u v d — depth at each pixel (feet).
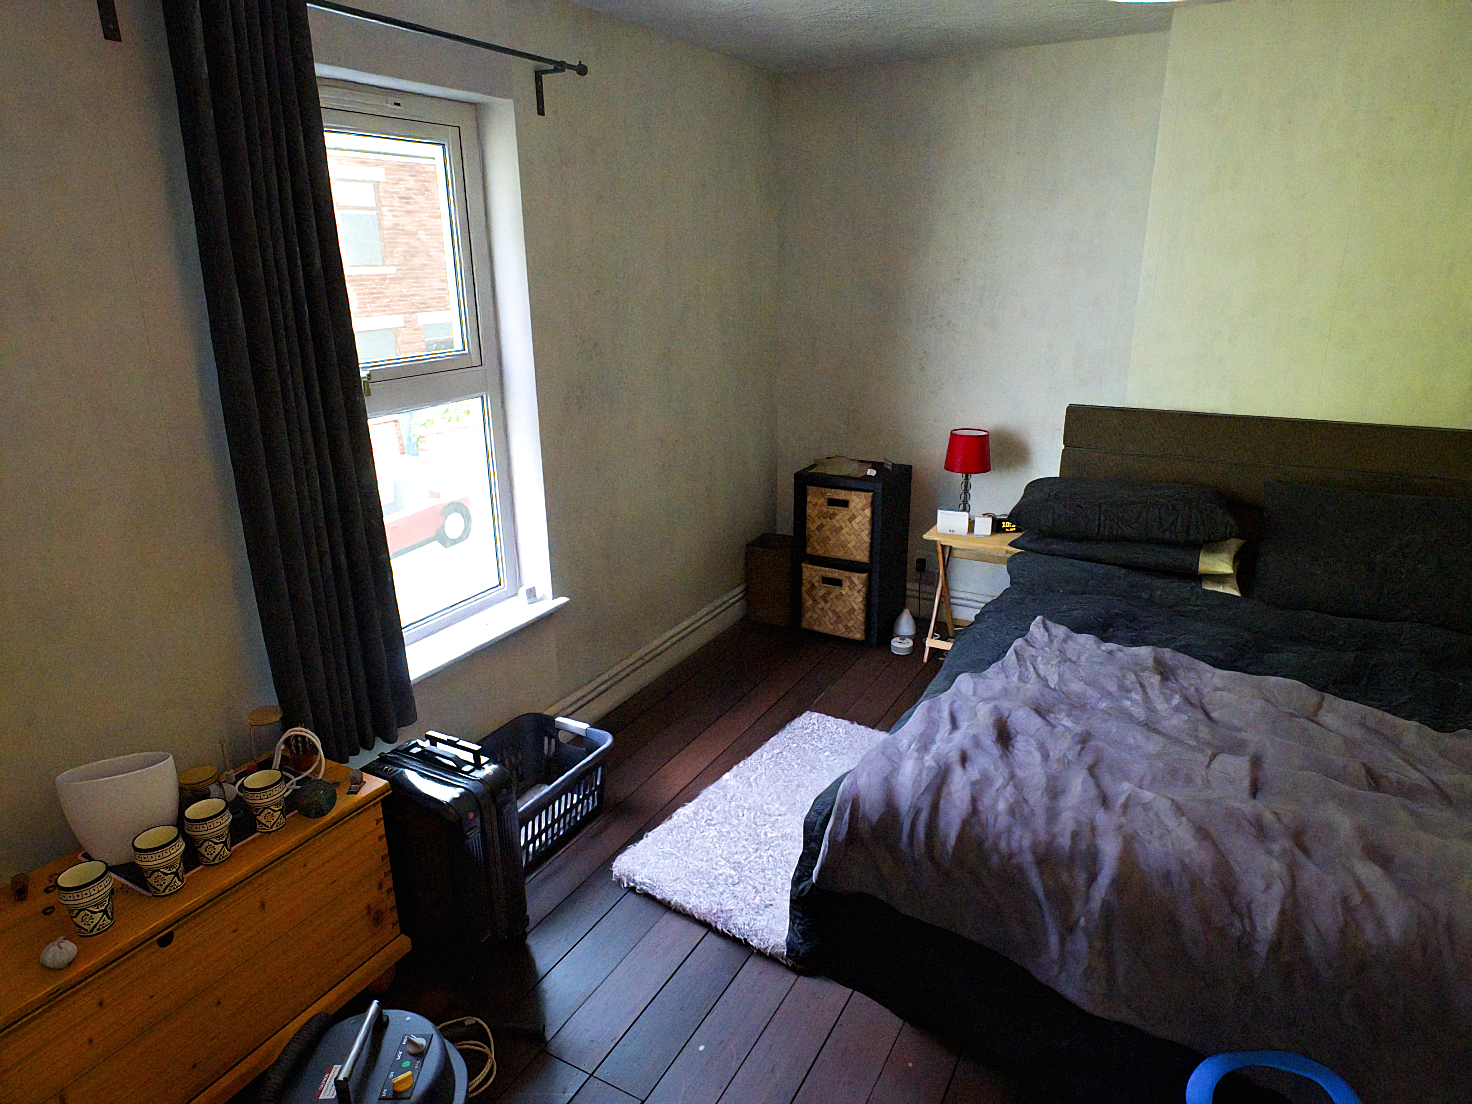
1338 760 6.286
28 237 5.640
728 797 9.716
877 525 13.124
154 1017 5.686
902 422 14.089
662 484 12.340
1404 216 9.571
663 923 8.158
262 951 6.306
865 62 12.774
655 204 11.294
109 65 5.891
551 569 10.536
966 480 13.147
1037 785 6.211
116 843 5.975
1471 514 9.167
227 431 6.689
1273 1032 5.376
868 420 14.347
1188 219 10.505
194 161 6.165
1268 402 10.627
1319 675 7.736
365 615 7.757
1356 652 7.841
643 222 11.132
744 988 7.432
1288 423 10.369
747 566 14.526
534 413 9.972
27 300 5.682
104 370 6.121
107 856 5.992
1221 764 6.231
